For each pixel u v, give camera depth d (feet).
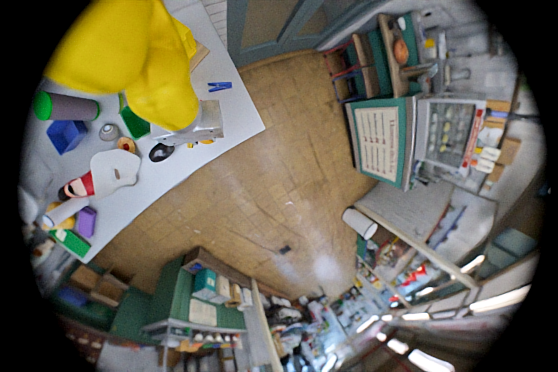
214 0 0.664
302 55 3.340
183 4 0.509
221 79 1.003
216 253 5.121
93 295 1.904
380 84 3.318
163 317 2.275
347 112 4.465
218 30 1.144
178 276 3.566
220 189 4.172
